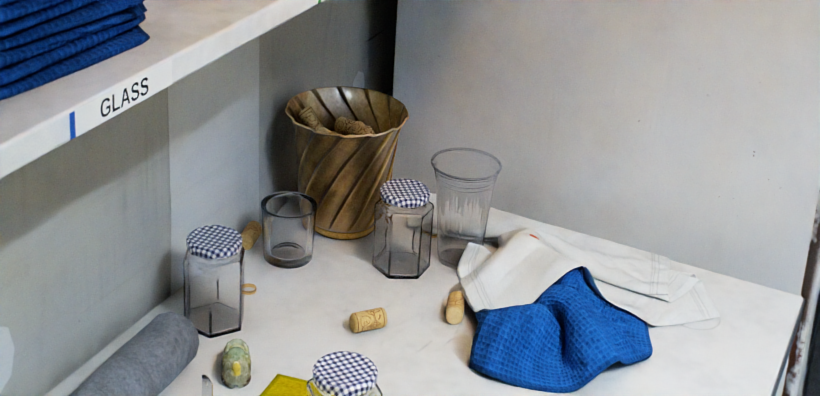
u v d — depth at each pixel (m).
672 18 1.746
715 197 1.798
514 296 1.582
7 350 1.323
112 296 1.483
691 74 1.759
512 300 1.579
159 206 1.538
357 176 1.702
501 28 1.858
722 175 1.784
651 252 1.865
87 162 1.388
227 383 1.428
